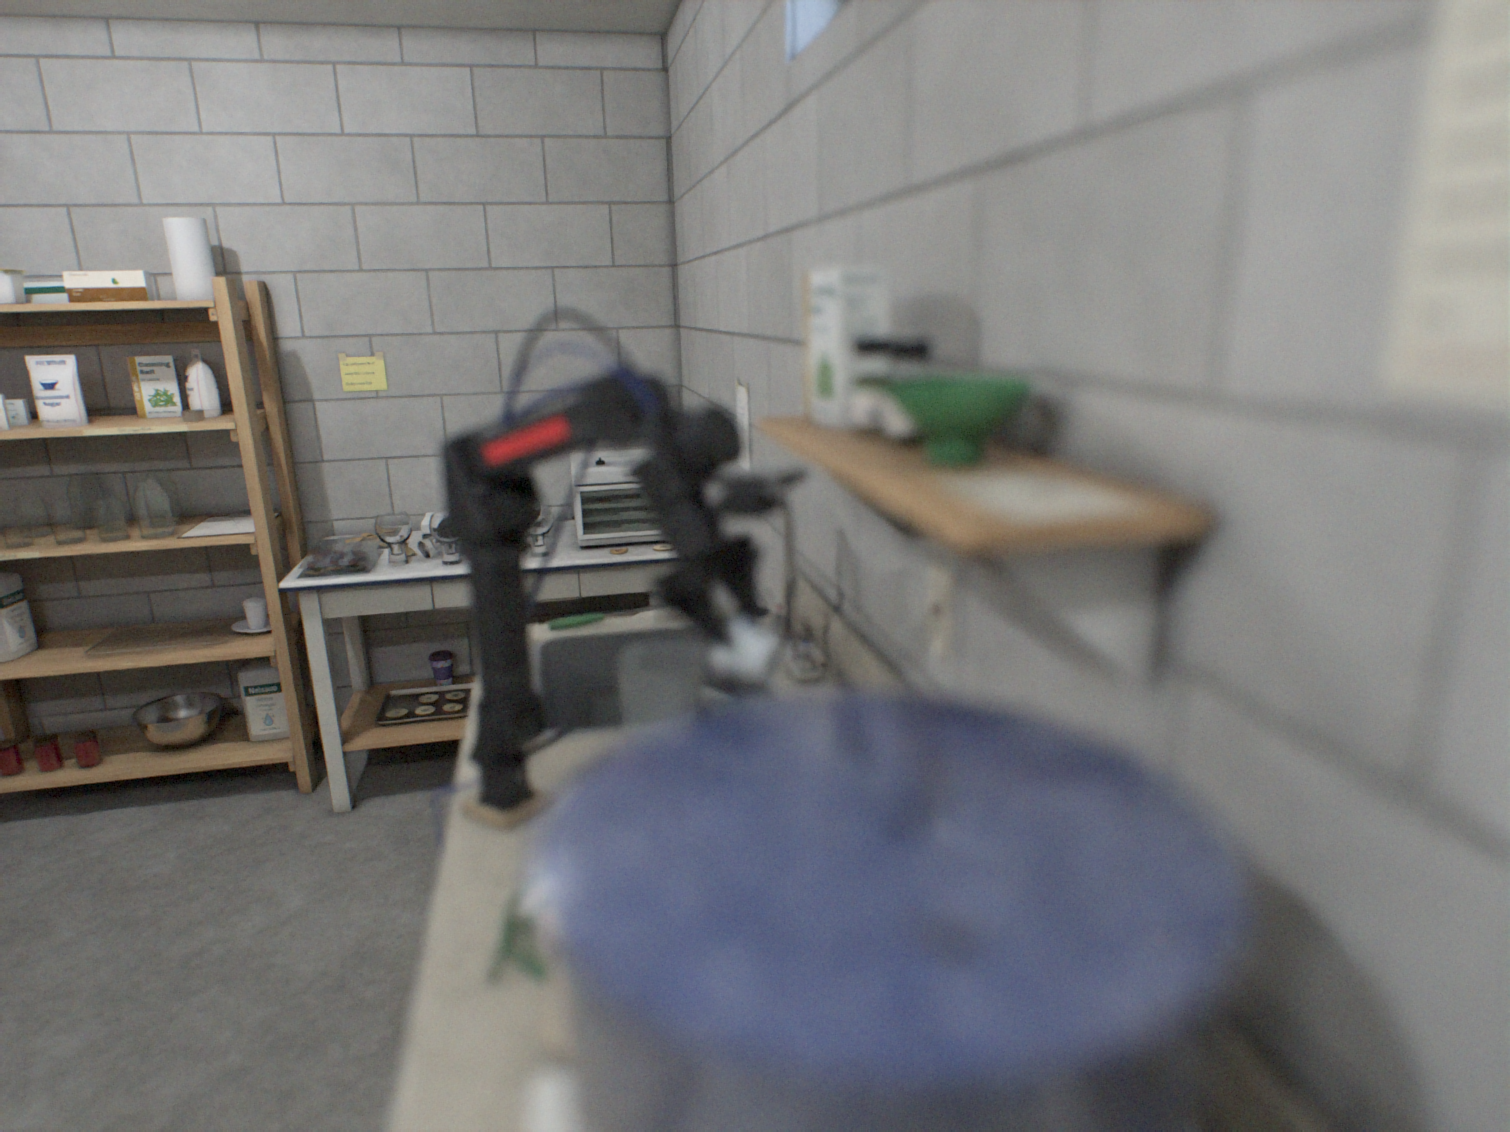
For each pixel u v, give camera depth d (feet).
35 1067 6.519
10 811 9.934
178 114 9.417
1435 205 1.610
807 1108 1.108
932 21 3.547
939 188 3.606
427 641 11.310
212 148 9.551
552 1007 2.578
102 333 9.766
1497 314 1.520
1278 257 1.977
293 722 9.918
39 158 9.277
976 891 1.299
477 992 2.887
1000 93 3.082
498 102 9.968
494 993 2.881
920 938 1.223
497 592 3.541
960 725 1.815
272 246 9.888
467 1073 2.582
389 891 8.396
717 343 8.588
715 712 1.988
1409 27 1.643
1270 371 2.024
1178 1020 1.152
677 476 2.902
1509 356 1.507
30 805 10.046
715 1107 1.163
